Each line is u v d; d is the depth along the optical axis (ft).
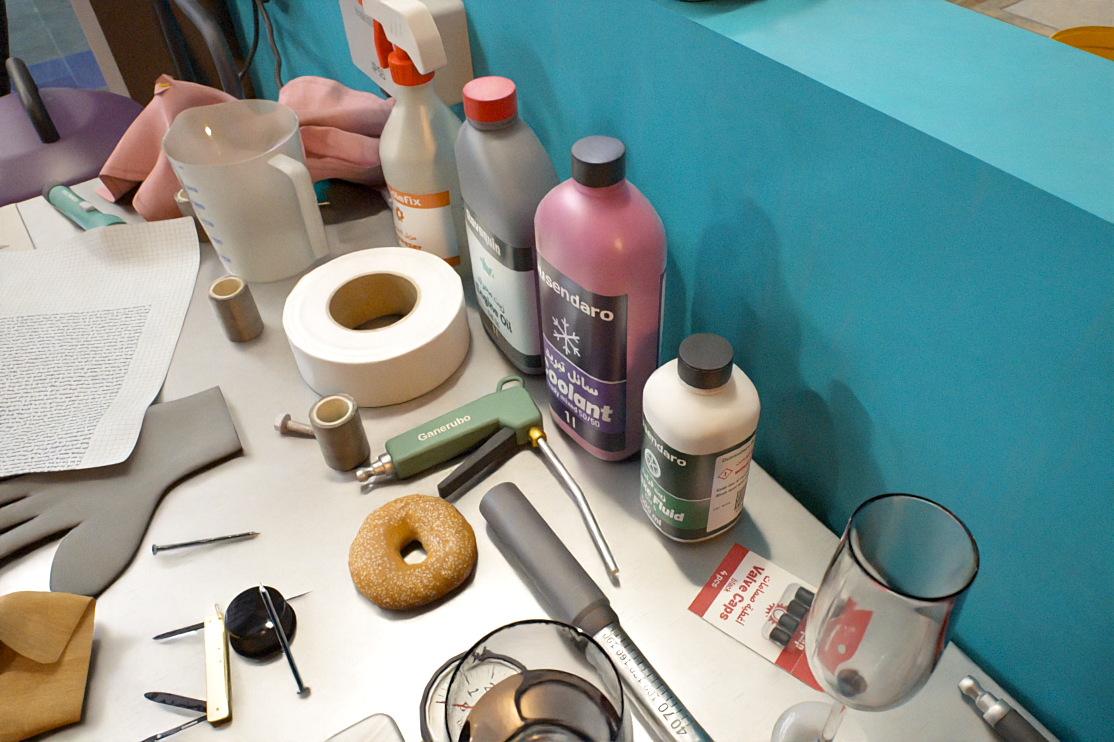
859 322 1.659
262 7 3.881
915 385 1.602
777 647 1.768
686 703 1.696
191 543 1.999
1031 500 1.480
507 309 2.241
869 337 1.653
